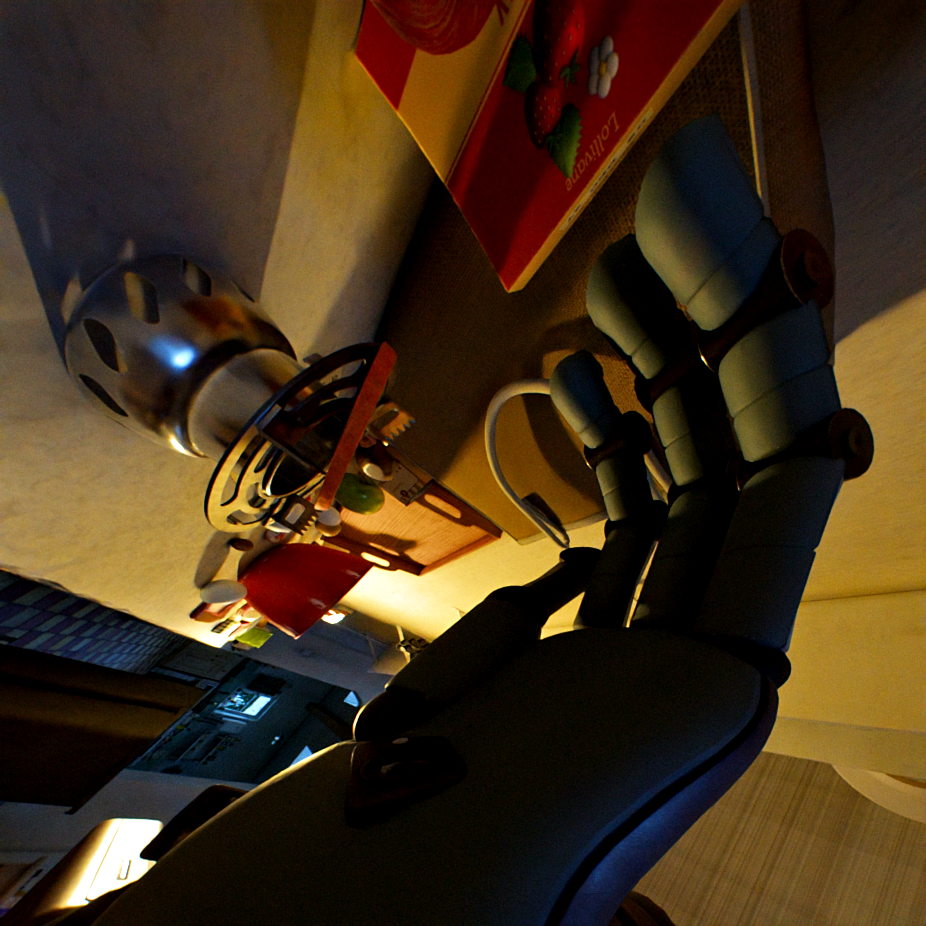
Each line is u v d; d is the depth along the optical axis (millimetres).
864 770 720
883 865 1031
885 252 248
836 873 1079
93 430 134
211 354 114
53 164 74
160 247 101
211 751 5337
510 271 133
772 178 136
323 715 5206
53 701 1076
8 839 1989
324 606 557
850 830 1123
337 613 992
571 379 75
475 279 189
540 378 219
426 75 99
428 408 278
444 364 238
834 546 506
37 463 128
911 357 294
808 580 590
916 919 931
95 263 93
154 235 98
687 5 82
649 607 73
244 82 86
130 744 1130
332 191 128
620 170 140
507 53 93
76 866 304
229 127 91
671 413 71
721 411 68
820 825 1176
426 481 425
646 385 72
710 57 115
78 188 80
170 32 71
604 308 61
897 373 307
